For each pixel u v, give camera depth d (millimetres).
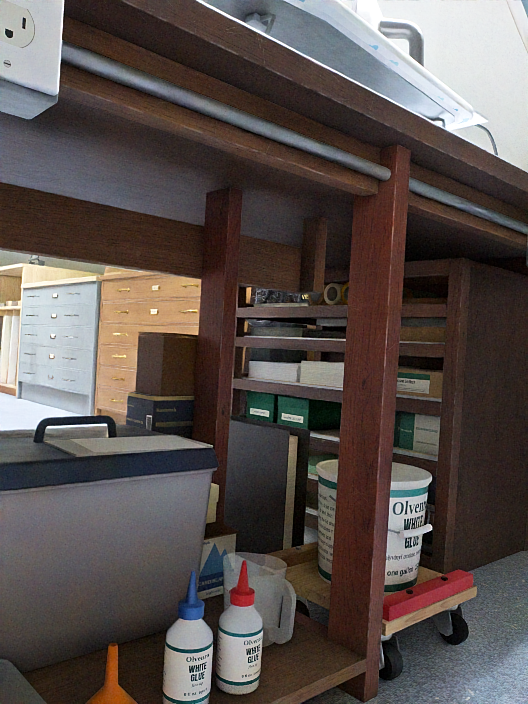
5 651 744
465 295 1346
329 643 895
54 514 770
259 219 1402
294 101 728
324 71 704
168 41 600
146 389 1179
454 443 1343
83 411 3926
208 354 1158
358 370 888
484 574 1412
